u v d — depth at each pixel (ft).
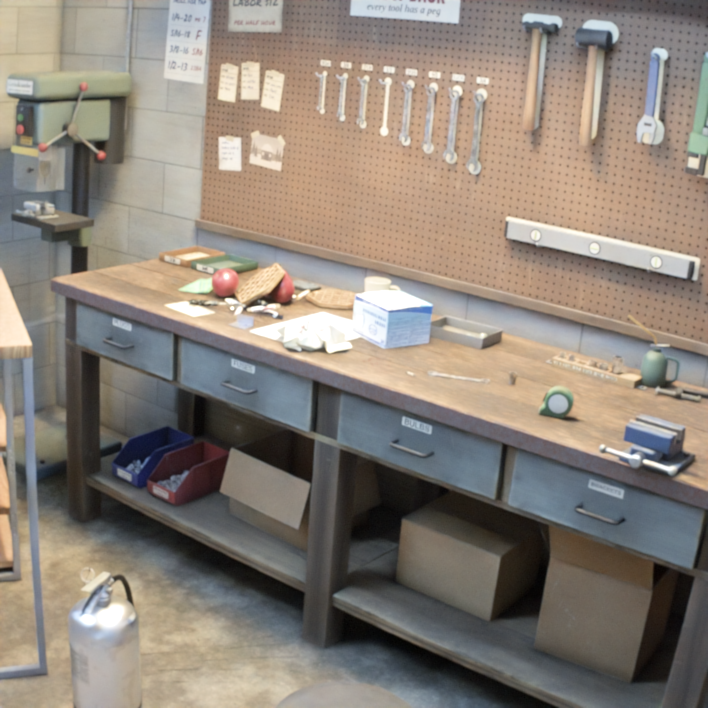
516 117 10.127
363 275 11.759
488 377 9.342
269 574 10.578
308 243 12.091
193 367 10.450
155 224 13.714
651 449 7.406
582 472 7.972
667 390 9.359
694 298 9.363
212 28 12.355
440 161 10.776
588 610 8.970
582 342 10.241
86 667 8.084
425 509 10.421
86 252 13.588
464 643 9.413
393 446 8.901
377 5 10.843
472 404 8.637
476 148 10.432
